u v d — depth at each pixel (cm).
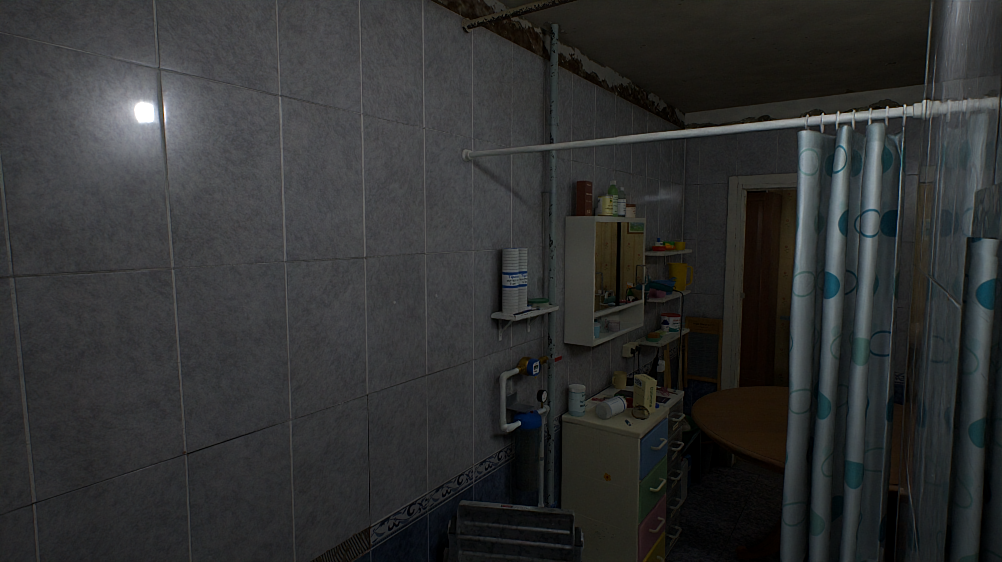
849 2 202.0
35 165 93.0
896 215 125.4
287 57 130.8
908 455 107.2
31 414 94.3
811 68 285.5
